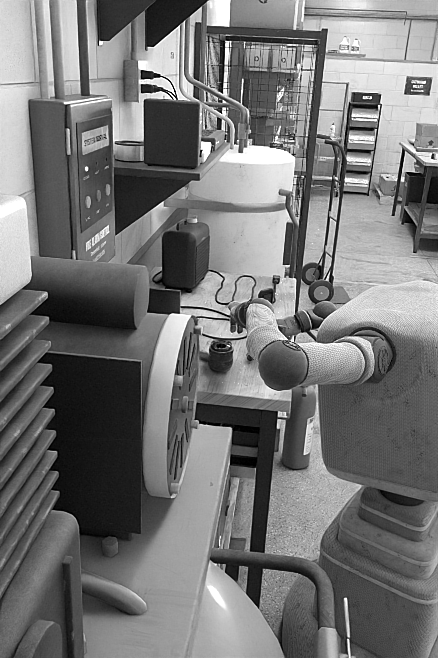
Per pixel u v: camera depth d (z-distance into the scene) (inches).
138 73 73.26
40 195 51.35
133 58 74.19
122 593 19.36
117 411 19.98
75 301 21.12
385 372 54.56
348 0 426.18
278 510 101.33
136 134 81.74
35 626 12.42
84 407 20.07
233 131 105.76
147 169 64.53
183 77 110.00
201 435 28.76
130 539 22.28
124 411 19.95
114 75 70.06
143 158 68.82
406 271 226.69
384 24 429.05
